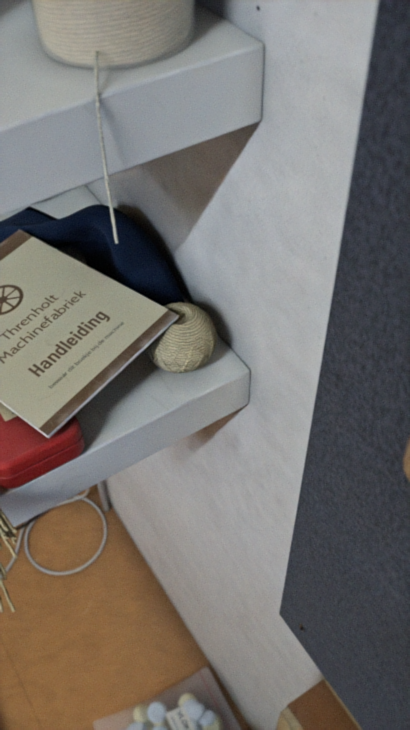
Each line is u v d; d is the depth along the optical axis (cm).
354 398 38.2
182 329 57.4
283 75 39.2
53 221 68.8
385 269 30.9
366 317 33.8
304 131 39.9
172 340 57.4
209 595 119.2
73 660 151.2
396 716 53.3
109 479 160.1
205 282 62.0
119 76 37.1
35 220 75.0
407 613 43.9
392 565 42.8
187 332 57.4
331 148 38.4
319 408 42.4
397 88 25.5
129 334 56.9
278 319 52.9
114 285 60.8
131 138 38.6
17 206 37.5
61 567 165.4
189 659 150.9
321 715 72.3
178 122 39.7
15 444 52.5
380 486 39.9
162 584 159.7
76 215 66.4
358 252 32.1
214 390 60.4
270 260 50.0
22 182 36.7
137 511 145.8
